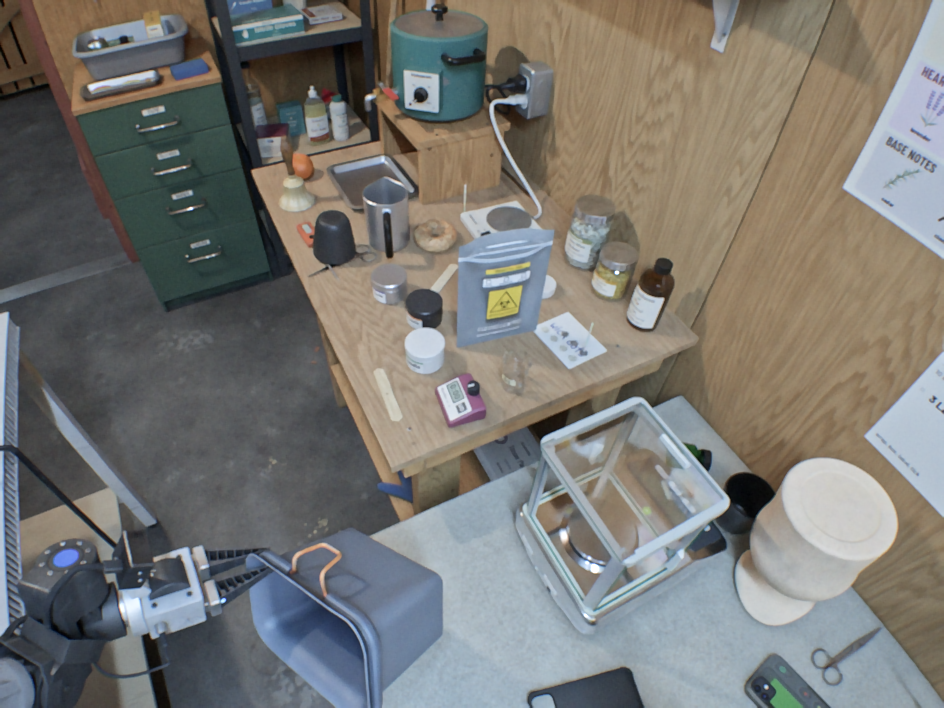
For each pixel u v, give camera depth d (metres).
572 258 1.098
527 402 0.882
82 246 2.526
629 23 0.884
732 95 0.761
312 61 2.218
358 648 0.617
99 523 1.400
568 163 1.172
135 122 1.679
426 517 0.896
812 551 0.630
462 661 0.754
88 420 1.881
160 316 2.230
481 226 1.154
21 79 3.619
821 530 0.633
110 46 1.713
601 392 1.026
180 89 1.675
